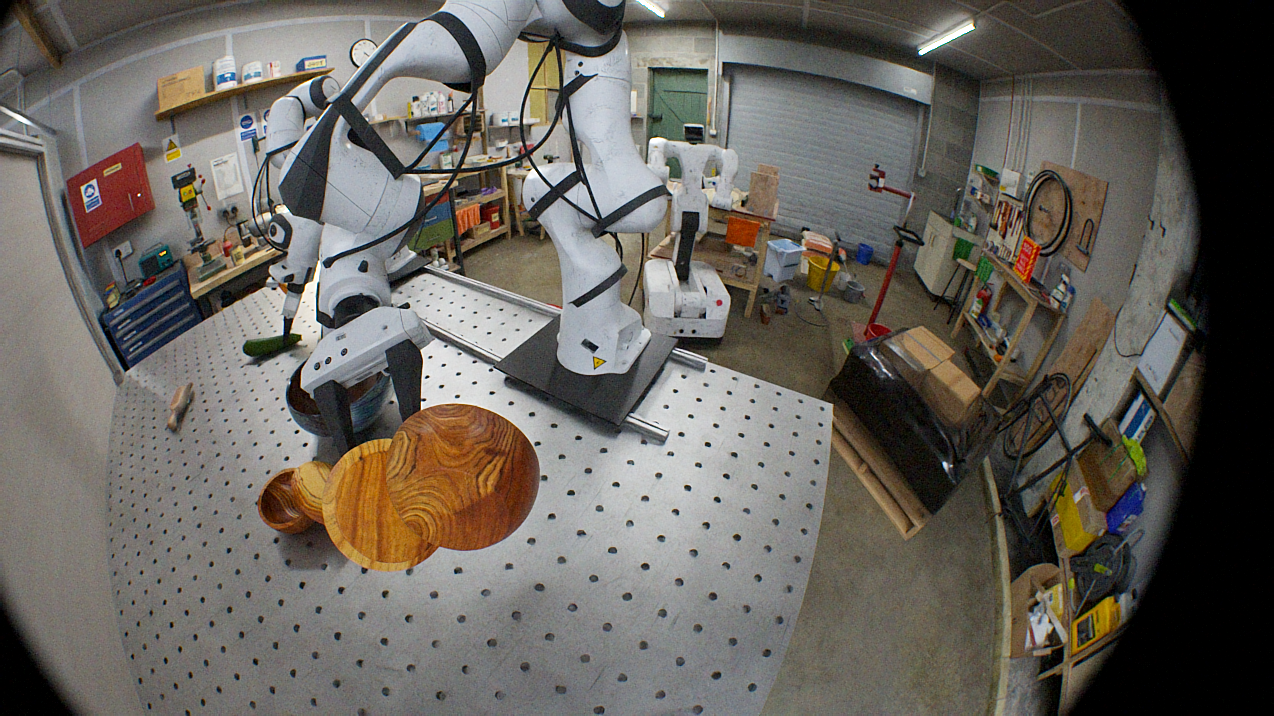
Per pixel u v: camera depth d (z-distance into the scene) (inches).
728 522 17.78
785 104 134.49
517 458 9.11
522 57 143.28
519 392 28.00
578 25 15.87
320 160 11.28
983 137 75.40
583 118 19.56
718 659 11.10
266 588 12.30
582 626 13.40
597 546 17.29
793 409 24.83
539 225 169.94
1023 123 44.60
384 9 84.51
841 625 29.95
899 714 13.04
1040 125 35.87
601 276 24.37
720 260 107.10
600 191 20.90
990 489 35.51
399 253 47.67
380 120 97.17
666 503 19.37
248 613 10.48
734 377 28.63
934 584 28.34
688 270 96.12
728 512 18.35
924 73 80.86
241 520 15.61
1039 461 28.49
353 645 11.10
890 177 119.50
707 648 11.71
